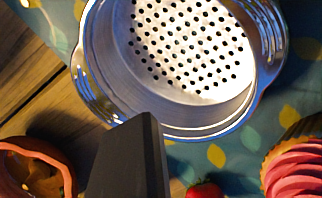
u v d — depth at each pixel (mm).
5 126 365
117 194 137
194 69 269
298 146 233
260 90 225
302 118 259
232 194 313
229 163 299
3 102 348
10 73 328
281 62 213
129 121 160
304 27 232
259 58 216
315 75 244
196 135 257
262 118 270
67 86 315
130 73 281
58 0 278
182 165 315
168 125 266
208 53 260
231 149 292
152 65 276
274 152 243
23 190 367
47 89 325
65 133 342
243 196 310
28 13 292
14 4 292
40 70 316
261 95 227
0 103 350
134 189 133
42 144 326
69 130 338
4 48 317
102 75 264
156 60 273
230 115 247
